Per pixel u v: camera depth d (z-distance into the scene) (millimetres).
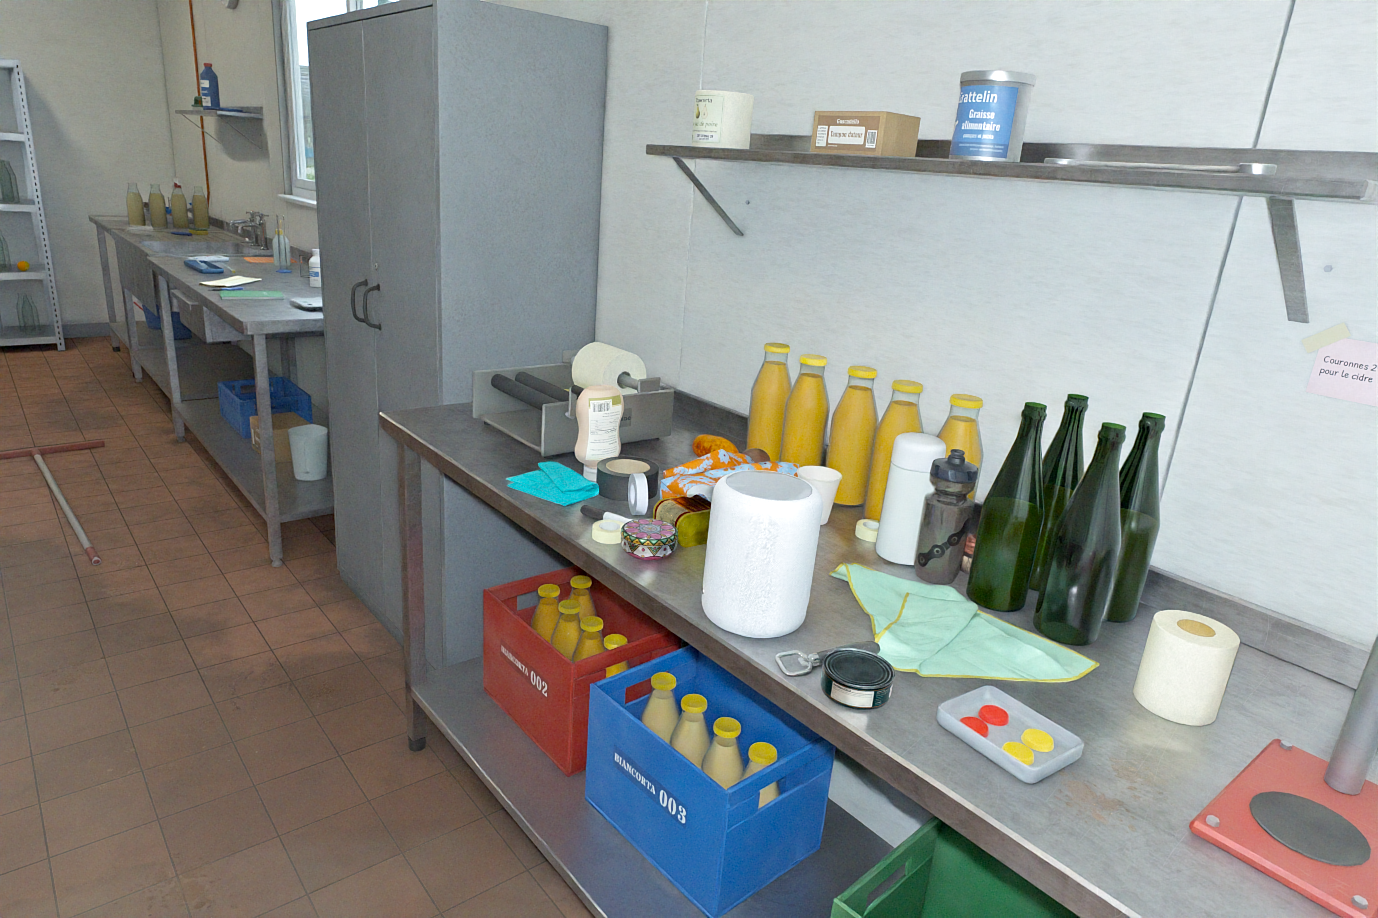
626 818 1711
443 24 1900
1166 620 1044
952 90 1465
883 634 1132
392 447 2479
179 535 3312
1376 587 1111
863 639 1155
